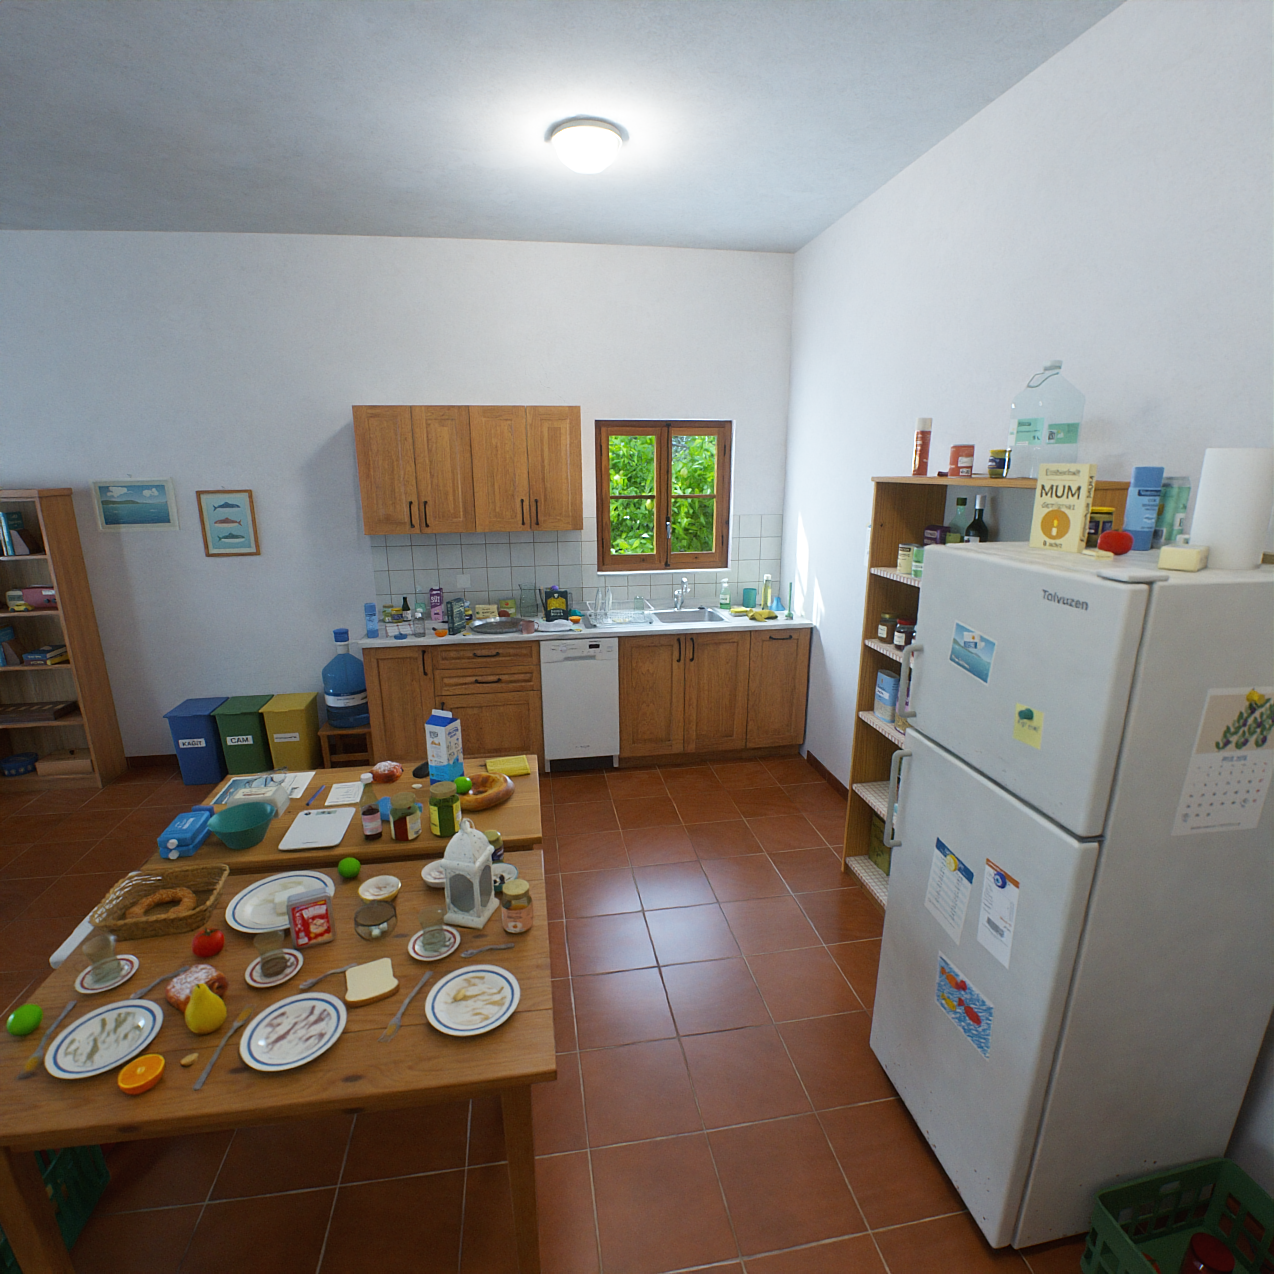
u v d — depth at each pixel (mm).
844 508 3576
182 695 4098
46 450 3647
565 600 4007
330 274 3664
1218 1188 1526
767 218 3449
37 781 3822
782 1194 1675
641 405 4111
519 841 1946
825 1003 2295
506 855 1892
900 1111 1894
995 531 2396
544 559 4252
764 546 4465
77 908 2791
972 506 2514
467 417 3661
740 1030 2188
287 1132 1837
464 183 2989
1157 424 1769
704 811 3606
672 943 2601
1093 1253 1450
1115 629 1118
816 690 4039
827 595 3831
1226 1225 1560
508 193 3109
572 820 3523
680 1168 1745
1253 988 1401
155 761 4160
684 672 4268
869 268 3189
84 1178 1598
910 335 2888
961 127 2470
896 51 2019
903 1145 1795
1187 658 1146
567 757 3963
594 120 2447
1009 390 2316
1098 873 1243
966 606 1506
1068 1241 1545
